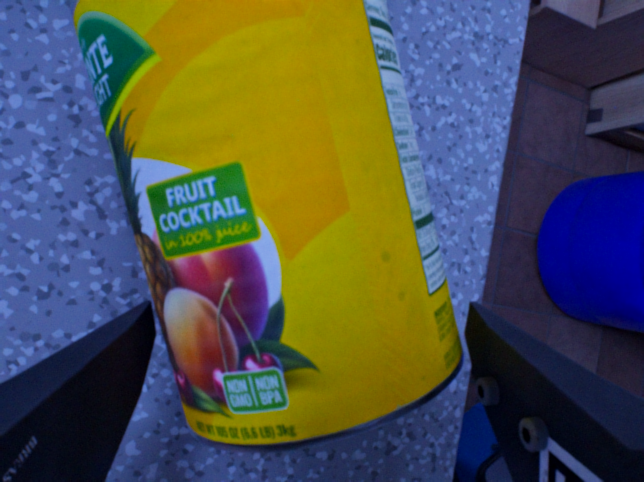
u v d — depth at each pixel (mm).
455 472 1095
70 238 149
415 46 191
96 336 103
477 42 202
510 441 105
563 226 1287
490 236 205
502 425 108
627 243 1110
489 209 205
